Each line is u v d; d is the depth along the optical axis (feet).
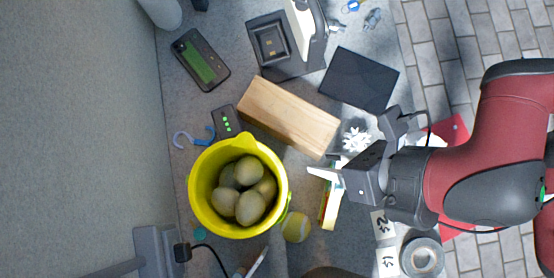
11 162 1.192
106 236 1.791
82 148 1.706
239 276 2.708
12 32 1.280
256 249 2.982
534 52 5.691
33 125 1.351
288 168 3.037
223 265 2.980
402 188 1.636
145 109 2.696
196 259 2.993
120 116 2.219
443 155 1.536
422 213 1.589
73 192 1.564
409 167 1.615
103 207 1.816
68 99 1.642
